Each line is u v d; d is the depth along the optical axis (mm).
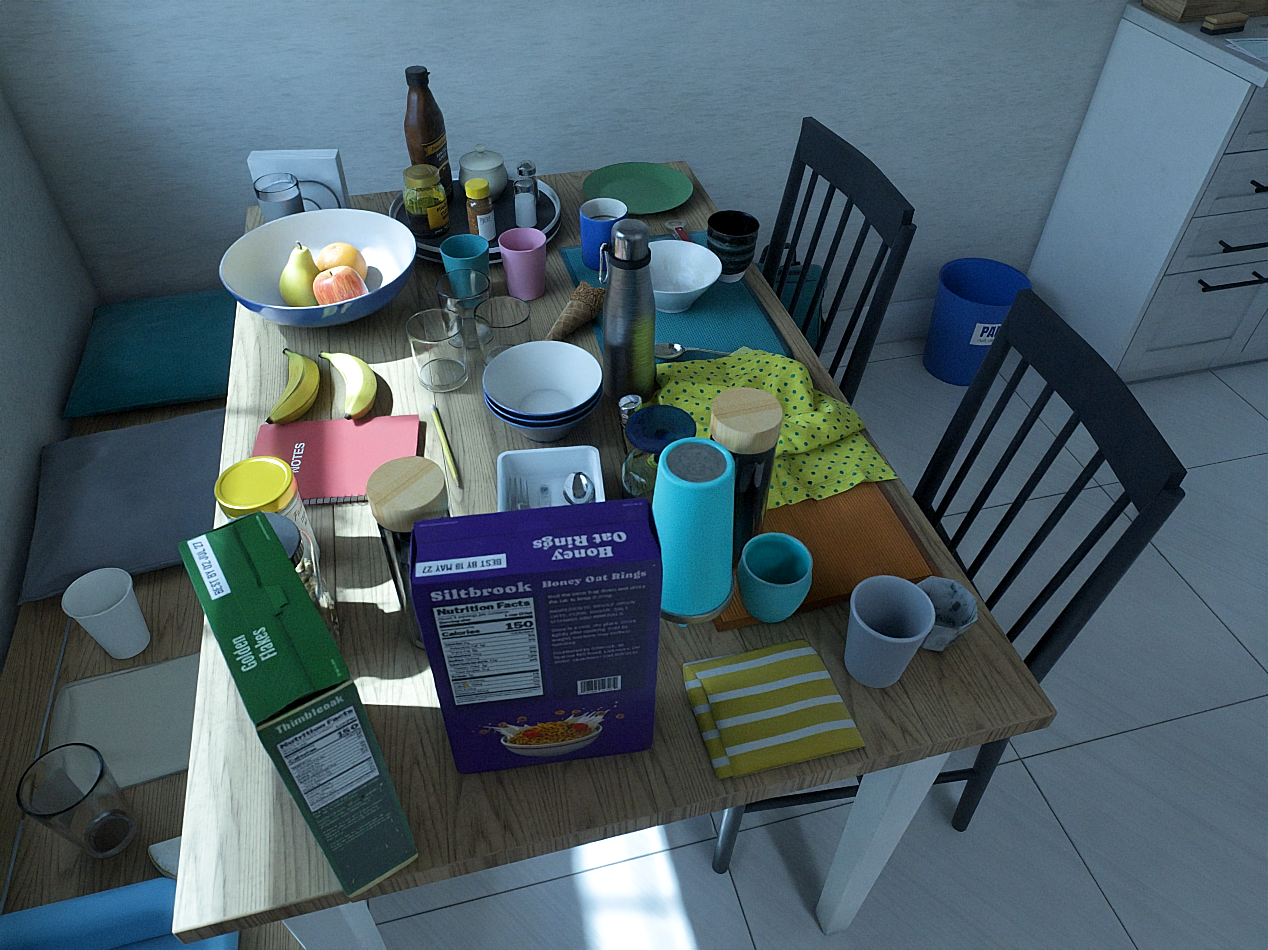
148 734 1194
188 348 1693
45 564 1325
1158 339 2307
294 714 576
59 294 1730
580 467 1129
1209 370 2553
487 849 796
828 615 986
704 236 1575
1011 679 929
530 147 1960
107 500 1395
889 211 1443
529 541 675
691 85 1957
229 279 1317
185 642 1307
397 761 855
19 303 1555
